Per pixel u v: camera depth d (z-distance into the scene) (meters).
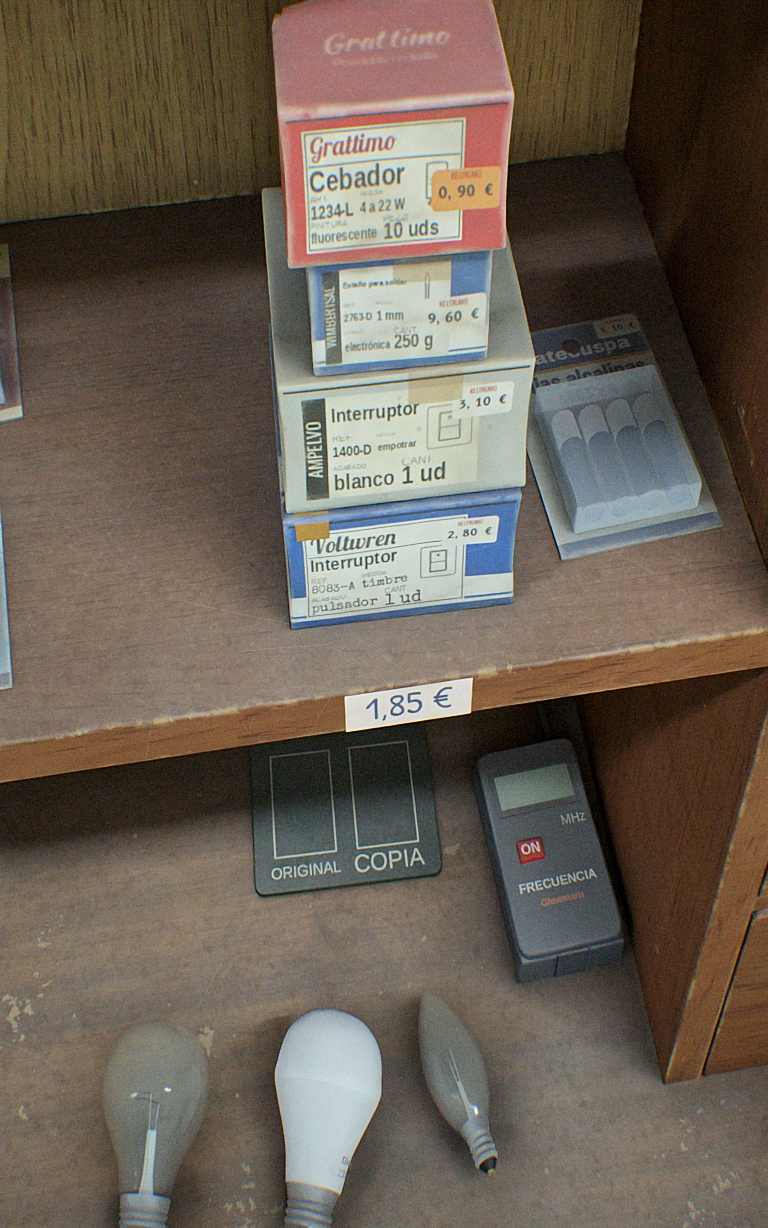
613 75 0.661
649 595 0.535
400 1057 0.788
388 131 0.394
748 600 0.533
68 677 0.516
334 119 0.389
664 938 0.747
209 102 0.638
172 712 0.507
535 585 0.538
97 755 0.513
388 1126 0.767
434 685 0.515
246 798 0.882
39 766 0.512
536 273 0.639
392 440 0.474
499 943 0.826
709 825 0.648
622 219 0.659
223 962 0.821
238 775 0.892
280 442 0.510
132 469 0.574
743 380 0.550
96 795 0.885
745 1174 0.750
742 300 0.543
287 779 0.886
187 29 0.614
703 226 0.581
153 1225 0.714
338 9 0.415
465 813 0.875
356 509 0.492
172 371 0.605
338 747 0.899
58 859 0.860
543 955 0.794
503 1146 0.760
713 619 0.528
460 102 0.390
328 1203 0.720
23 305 0.630
